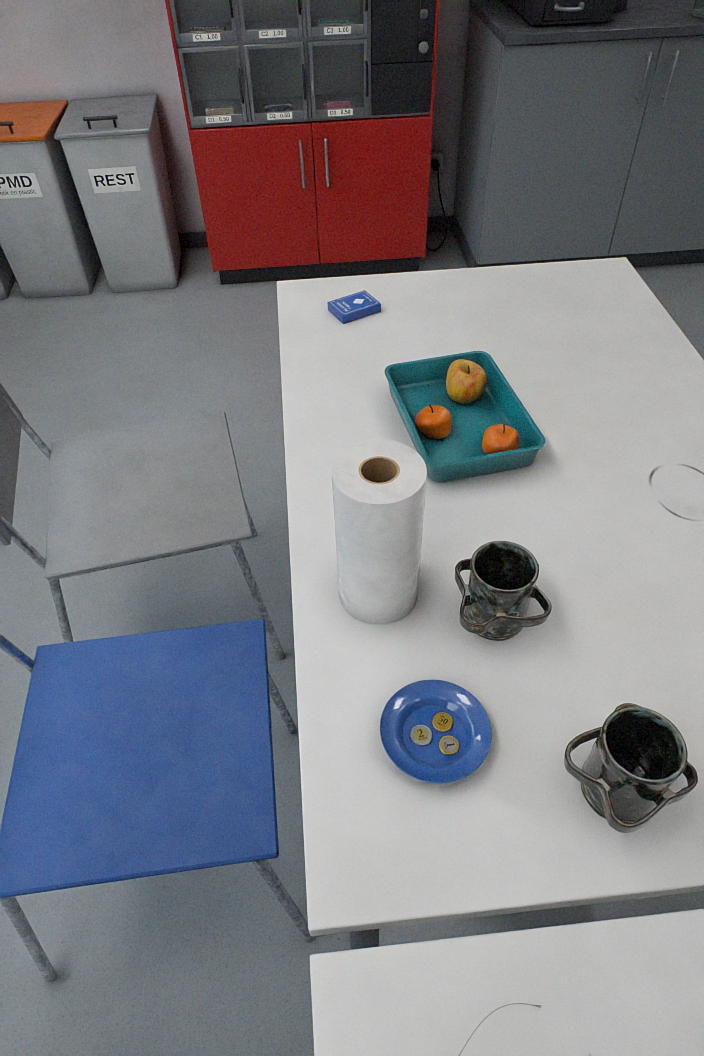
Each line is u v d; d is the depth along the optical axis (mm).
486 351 1374
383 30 2399
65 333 2816
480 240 2869
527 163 2651
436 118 2997
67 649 1262
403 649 919
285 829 1490
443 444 1185
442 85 2908
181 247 3282
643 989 661
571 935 693
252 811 1060
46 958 1243
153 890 1415
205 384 2564
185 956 1335
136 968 1323
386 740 815
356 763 816
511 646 919
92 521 1475
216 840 1033
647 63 2408
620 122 2577
